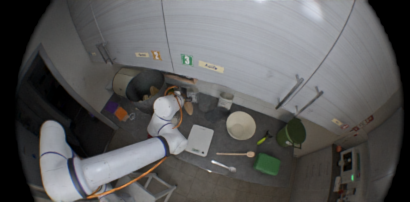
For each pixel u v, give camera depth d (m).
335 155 0.785
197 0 0.192
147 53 0.411
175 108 0.534
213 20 0.237
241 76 0.378
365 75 0.094
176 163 1.573
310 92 0.297
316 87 0.262
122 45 0.391
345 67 0.147
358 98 0.164
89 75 0.883
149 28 0.296
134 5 0.207
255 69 0.331
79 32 0.288
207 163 0.778
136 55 0.437
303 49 0.202
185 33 0.295
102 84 1.165
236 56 0.317
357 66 0.107
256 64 0.314
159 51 0.387
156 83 0.824
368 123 0.334
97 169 0.196
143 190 0.671
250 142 0.869
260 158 0.737
